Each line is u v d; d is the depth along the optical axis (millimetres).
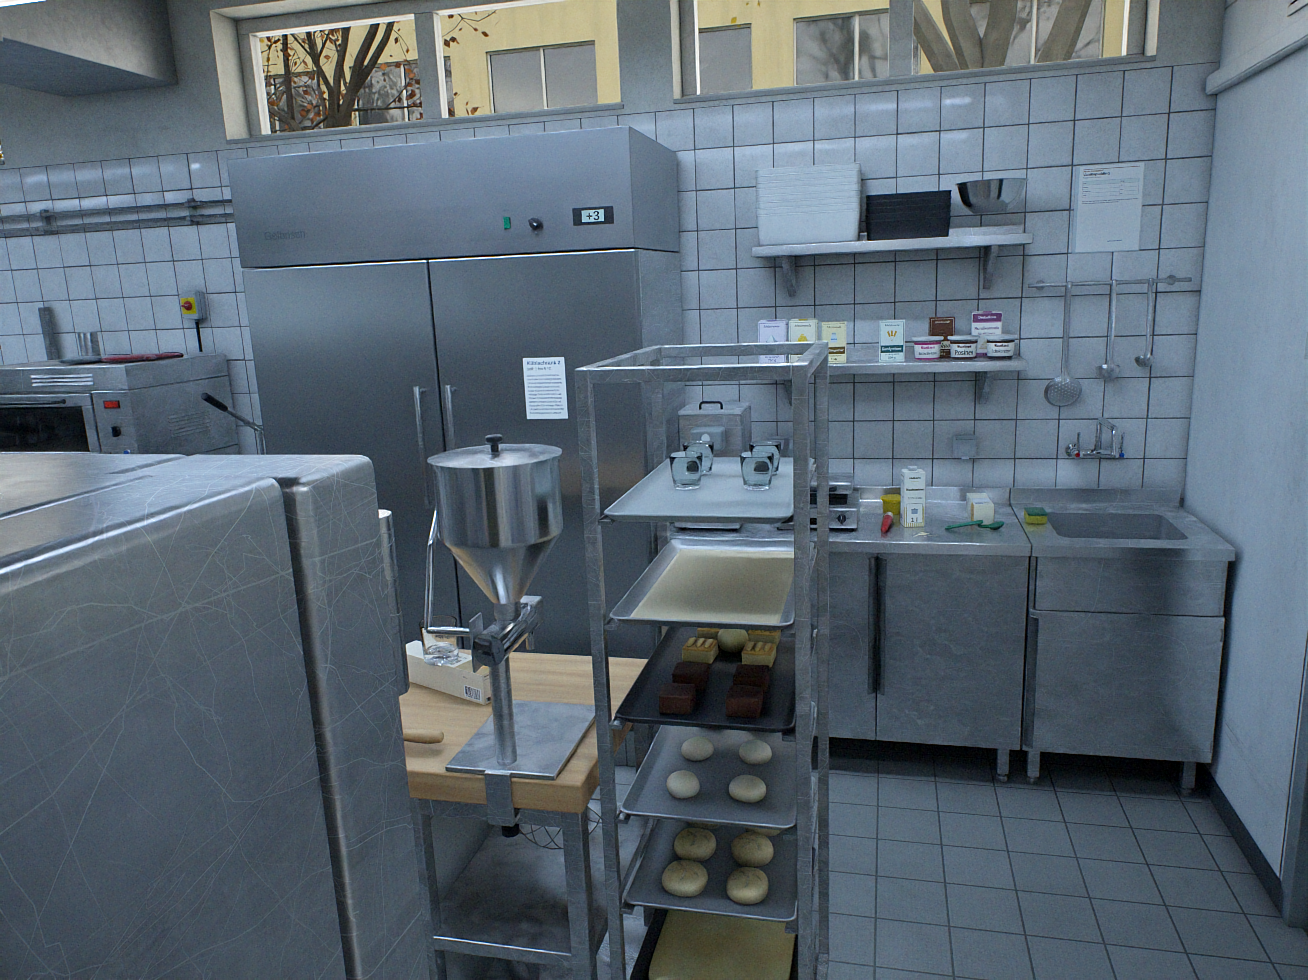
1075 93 3345
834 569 3302
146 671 228
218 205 4220
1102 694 3183
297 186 3318
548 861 2145
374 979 337
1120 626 3119
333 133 4013
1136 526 3448
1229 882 2784
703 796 1828
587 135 3044
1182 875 2825
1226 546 2993
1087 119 3354
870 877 2879
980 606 3212
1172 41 3240
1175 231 3367
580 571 3394
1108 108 3330
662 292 3480
